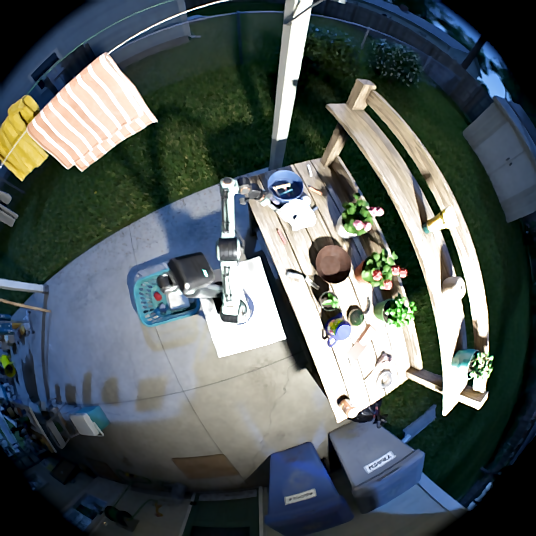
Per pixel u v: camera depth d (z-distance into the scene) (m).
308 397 1.597
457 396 0.411
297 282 0.897
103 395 1.500
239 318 0.714
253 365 1.636
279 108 1.011
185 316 1.431
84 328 1.610
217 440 1.496
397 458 0.732
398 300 0.721
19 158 0.272
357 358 0.847
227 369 1.624
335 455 1.474
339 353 0.853
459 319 0.458
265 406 1.576
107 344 1.603
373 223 0.865
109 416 1.455
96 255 1.735
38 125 0.191
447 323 0.456
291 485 0.917
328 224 0.940
